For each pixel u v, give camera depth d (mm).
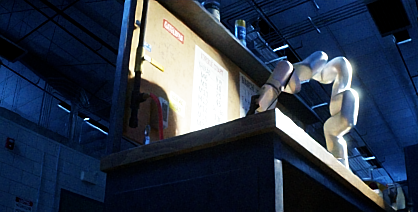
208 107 2214
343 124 1950
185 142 1358
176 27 2122
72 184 7618
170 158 1402
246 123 1242
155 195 1385
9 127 6738
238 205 1189
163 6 2066
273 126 1185
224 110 2337
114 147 1601
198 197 1280
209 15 2155
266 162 1185
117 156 1532
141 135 1761
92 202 7906
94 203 7941
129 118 1680
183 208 1300
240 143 1257
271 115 1200
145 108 1815
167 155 1399
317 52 2123
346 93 2014
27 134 7020
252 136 1241
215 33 2286
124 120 1696
